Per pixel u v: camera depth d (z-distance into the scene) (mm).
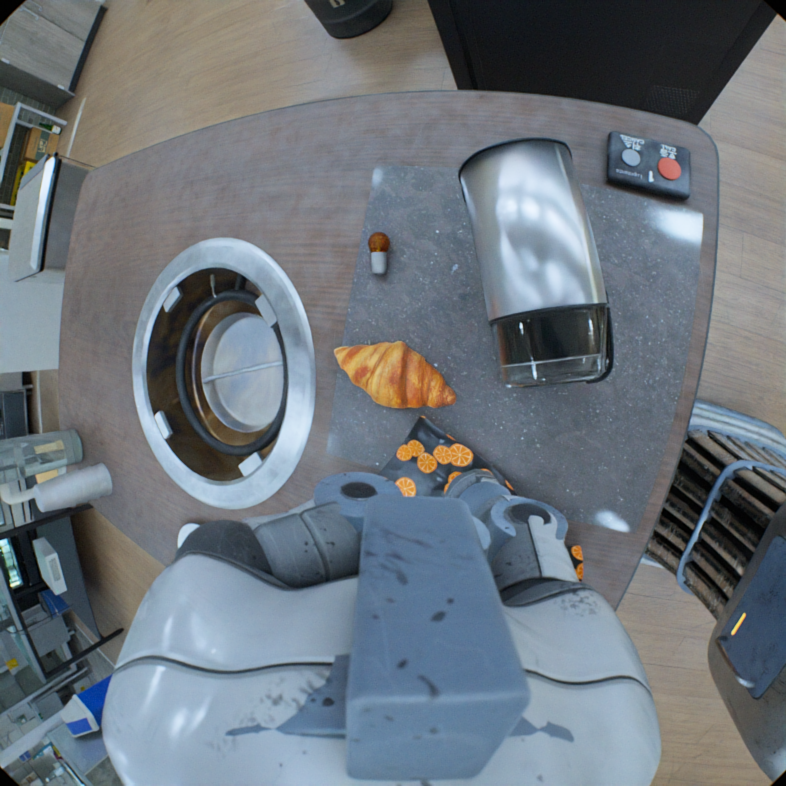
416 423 375
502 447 356
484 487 132
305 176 398
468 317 354
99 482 594
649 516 311
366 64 1053
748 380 780
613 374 313
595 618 54
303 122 392
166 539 567
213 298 522
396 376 341
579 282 233
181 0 1369
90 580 2277
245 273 438
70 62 1681
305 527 76
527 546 93
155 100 1464
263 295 439
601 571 332
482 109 320
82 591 1916
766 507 385
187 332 553
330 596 53
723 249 764
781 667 215
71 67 1710
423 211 356
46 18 1339
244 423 603
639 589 944
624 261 296
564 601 59
